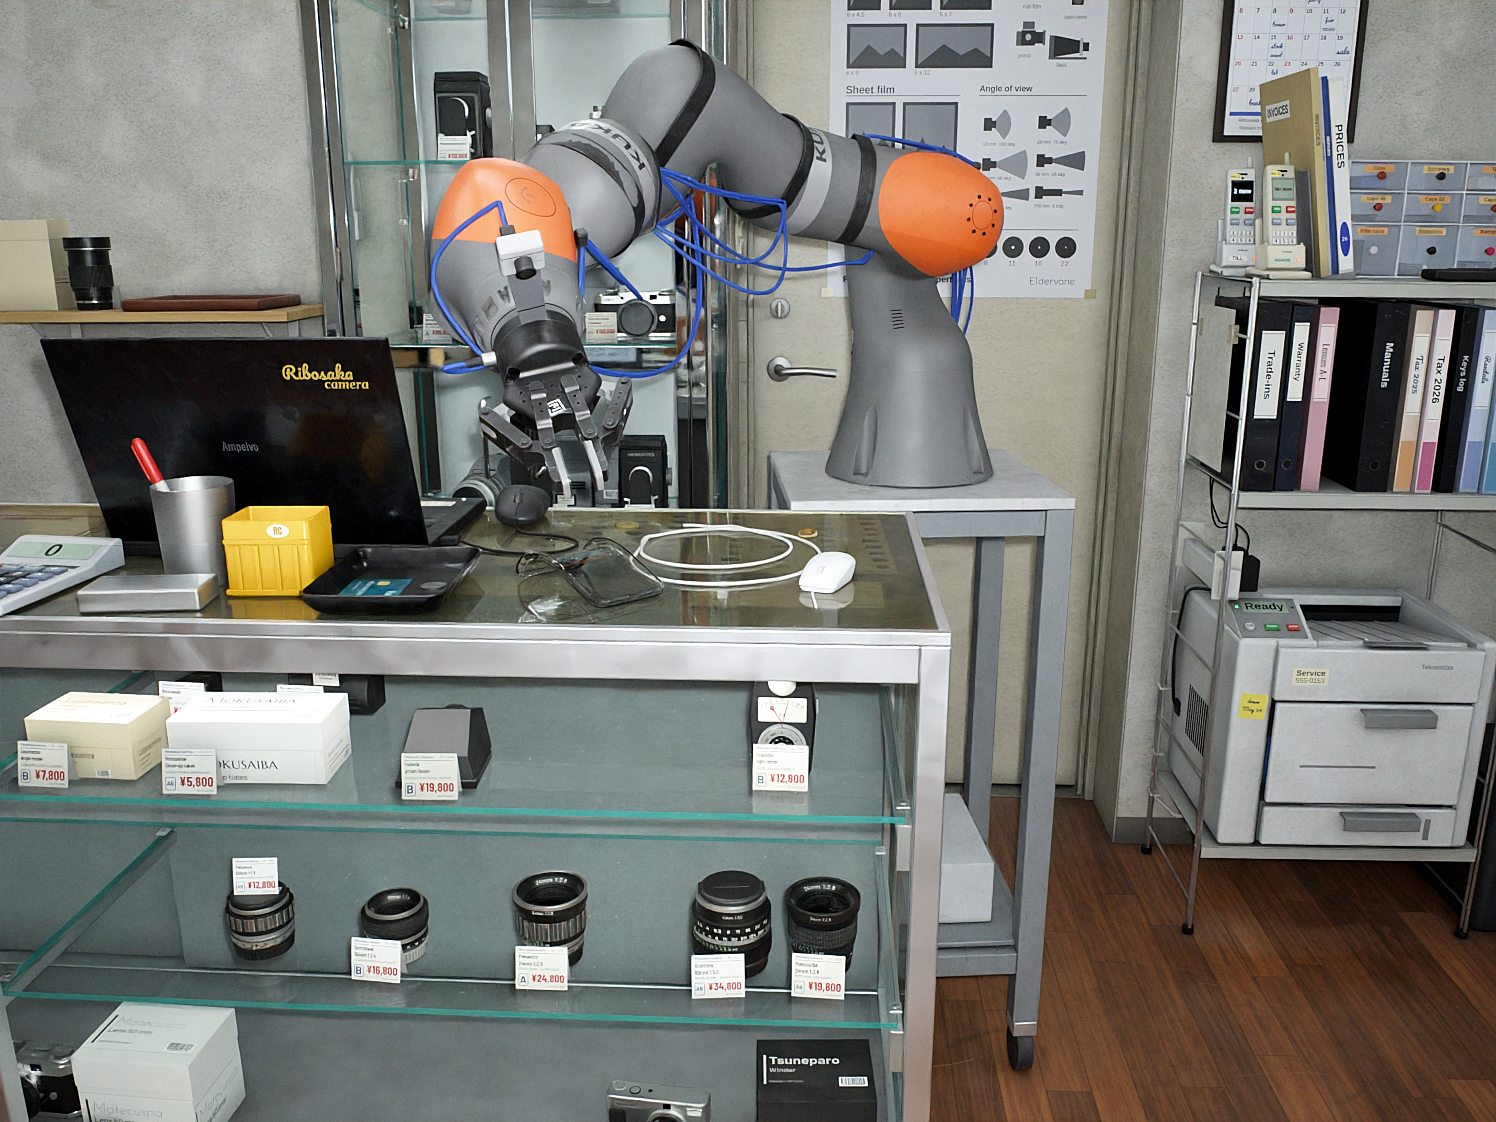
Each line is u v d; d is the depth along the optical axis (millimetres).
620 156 1241
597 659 1019
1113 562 2594
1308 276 1956
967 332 2558
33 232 2178
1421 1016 1987
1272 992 2056
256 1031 1485
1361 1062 1878
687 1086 1393
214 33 2225
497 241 982
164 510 1100
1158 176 2273
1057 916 2292
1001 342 2560
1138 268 2413
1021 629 2723
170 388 1125
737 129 1423
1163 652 2417
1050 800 1742
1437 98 2153
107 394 1131
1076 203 2478
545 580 1156
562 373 1033
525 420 1014
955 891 1851
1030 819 1748
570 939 1207
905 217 1568
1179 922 2269
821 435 2630
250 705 1161
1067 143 2448
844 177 1537
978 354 2569
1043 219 2489
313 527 1094
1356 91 2151
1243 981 2088
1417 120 2165
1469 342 1946
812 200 1528
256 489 1183
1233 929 2245
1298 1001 2031
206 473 1176
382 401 1123
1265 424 1991
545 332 1025
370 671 1032
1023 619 2717
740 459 2592
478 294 1057
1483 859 2196
